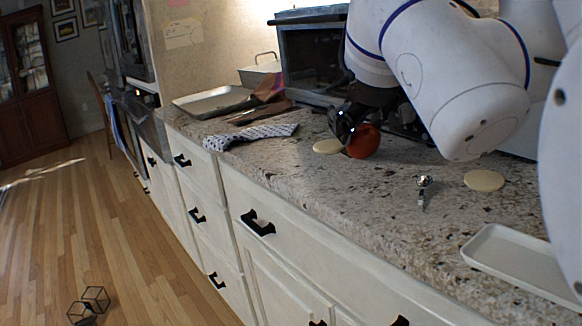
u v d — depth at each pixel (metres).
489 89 0.279
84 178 3.432
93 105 5.173
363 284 0.536
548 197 0.162
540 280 0.317
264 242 0.839
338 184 0.593
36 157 4.449
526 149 0.553
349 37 0.446
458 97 0.291
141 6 1.228
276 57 1.494
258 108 1.052
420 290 0.441
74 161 4.012
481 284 0.341
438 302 0.418
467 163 0.598
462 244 0.407
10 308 1.628
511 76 0.288
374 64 0.444
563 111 0.142
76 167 3.793
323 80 1.007
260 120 0.983
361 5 0.388
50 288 1.817
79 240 2.315
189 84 1.391
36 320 1.553
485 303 0.328
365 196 0.547
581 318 0.261
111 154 3.834
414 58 0.327
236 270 1.148
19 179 3.725
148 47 1.288
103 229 2.433
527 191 0.485
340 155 0.700
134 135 2.093
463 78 0.291
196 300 1.702
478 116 0.280
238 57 1.472
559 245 0.157
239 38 1.452
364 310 0.557
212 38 1.391
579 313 0.267
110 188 3.107
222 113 1.082
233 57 1.461
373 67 0.450
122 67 1.871
